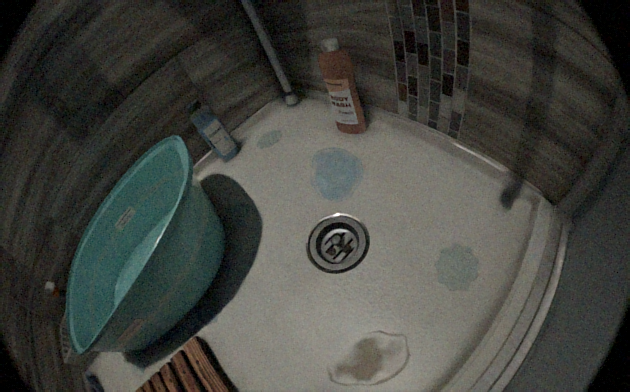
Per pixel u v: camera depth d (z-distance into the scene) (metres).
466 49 0.196
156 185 0.477
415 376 0.204
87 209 0.388
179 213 0.249
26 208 0.193
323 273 0.341
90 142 0.330
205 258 0.333
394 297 0.283
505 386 0.106
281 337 0.299
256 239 0.420
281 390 0.245
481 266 0.252
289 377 0.256
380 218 0.361
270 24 0.463
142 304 0.237
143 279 0.211
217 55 0.459
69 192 0.323
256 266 0.386
